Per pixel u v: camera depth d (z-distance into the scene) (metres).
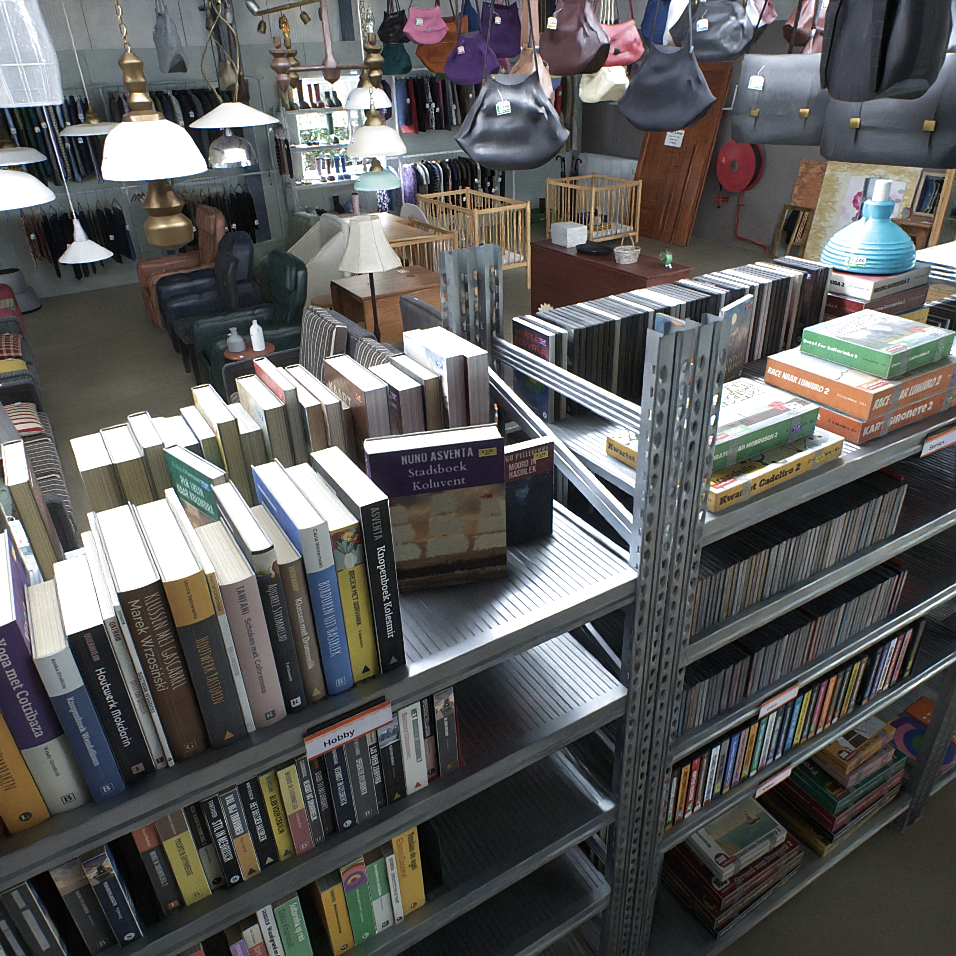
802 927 2.253
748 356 1.805
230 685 0.891
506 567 1.184
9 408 4.547
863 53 1.610
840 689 1.813
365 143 3.633
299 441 1.242
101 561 0.849
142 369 6.585
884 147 1.950
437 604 1.143
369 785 1.082
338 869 1.151
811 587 1.492
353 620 0.959
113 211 8.515
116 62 8.212
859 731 2.271
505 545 1.163
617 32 3.150
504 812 1.444
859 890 2.344
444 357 1.317
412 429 1.375
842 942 2.211
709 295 1.653
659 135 9.948
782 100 2.326
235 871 1.018
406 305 4.864
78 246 3.749
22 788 0.810
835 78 1.715
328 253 6.888
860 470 1.409
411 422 1.367
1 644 0.734
